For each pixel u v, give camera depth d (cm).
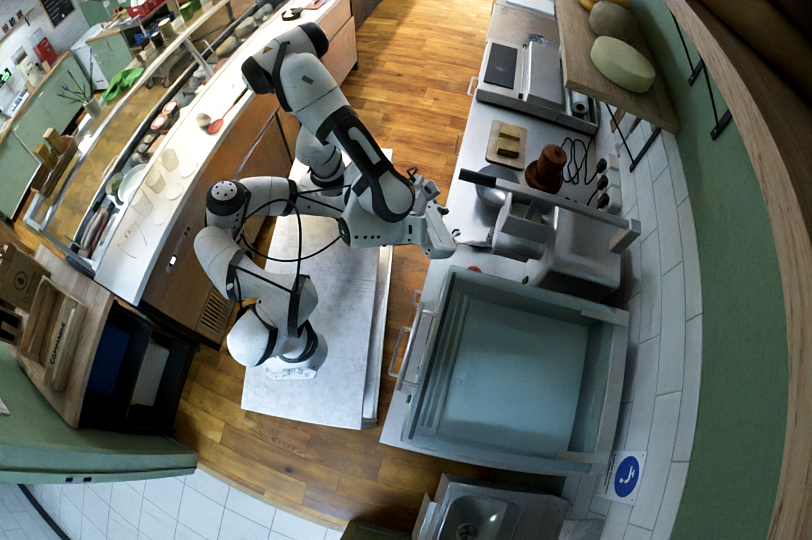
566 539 59.4
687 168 70.5
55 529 106.3
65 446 68.7
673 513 40.2
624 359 77.2
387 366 193.8
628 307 91.1
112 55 253.4
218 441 169.6
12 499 90.9
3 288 78.4
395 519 157.4
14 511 82.8
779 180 12.8
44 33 196.2
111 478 88.9
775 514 6.5
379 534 144.0
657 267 79.4
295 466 167.8
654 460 54.6
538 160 128.4
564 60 81.5
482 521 99.7
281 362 99.1
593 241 95.2
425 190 82.6
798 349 9.6
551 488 98.3
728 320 47.1
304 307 78.7
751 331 39.6
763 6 15.7
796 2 11.4
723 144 54.4
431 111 273.5
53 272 111.2
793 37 14.7
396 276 215.7
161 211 126.7
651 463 55.2
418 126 266.0
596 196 135.0
